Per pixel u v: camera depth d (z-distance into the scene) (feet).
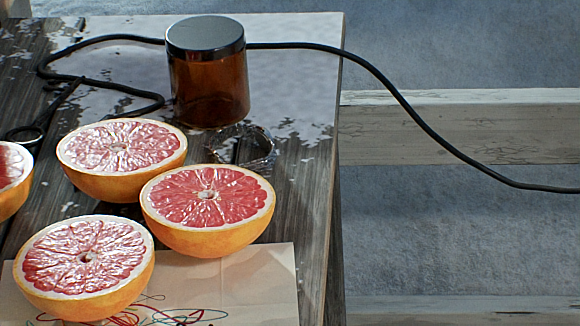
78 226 4.054
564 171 6.738
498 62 6.841
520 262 6.800
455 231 6.825
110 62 5.165
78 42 5.256
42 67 5.122
